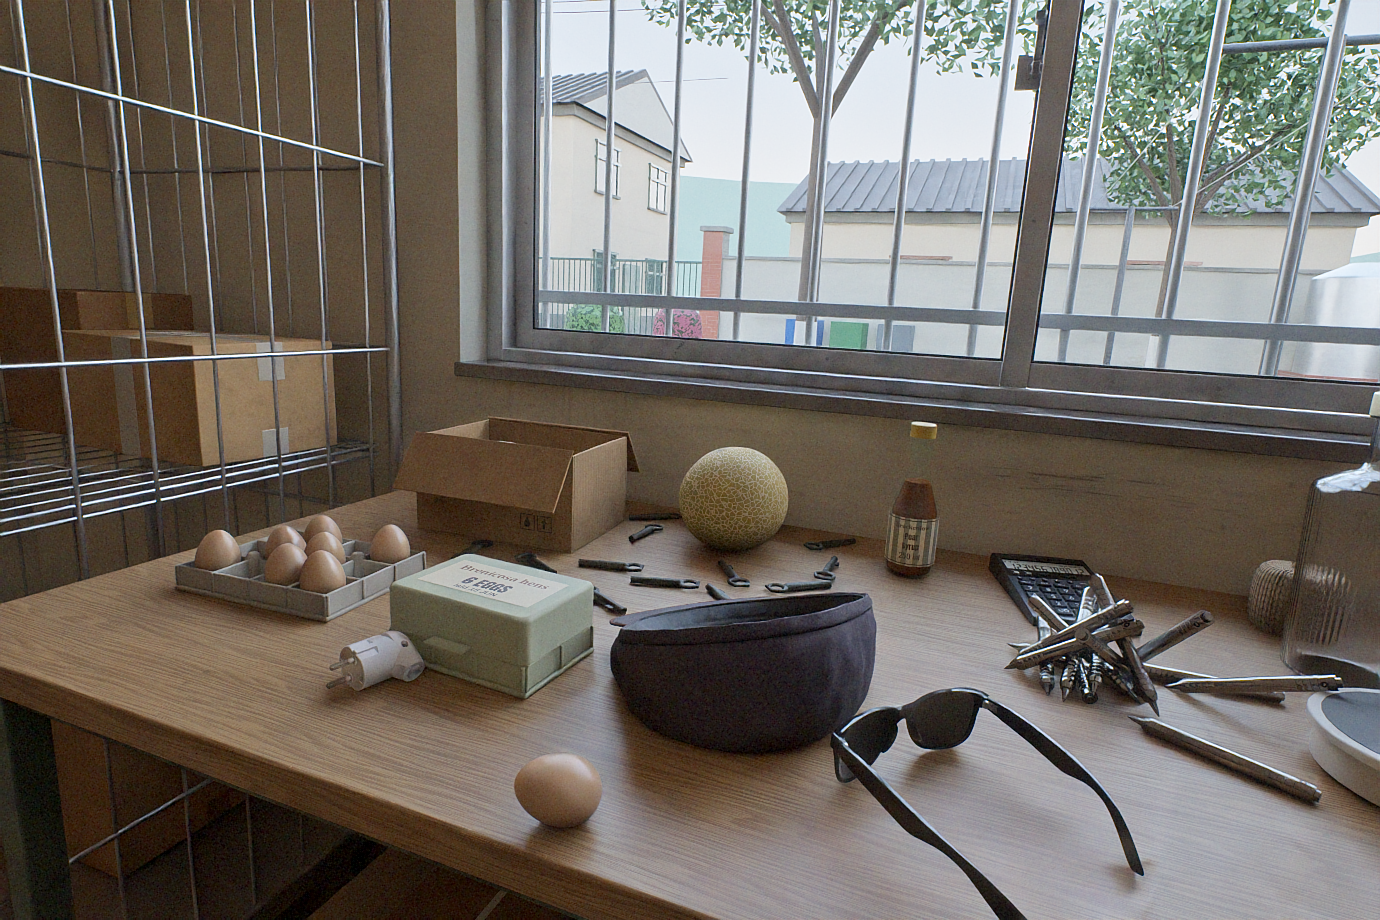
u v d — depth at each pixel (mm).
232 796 1389
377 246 1352
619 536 1039
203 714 564
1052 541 1018
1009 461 1021
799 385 1187
